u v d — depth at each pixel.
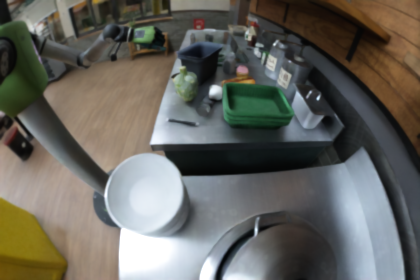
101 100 1.918
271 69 0.683
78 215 0.928
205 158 0.516
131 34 0.432
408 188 0.174
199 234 0.290
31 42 0.222
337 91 0.476
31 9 1.053
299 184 0.369
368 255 0.209
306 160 0.589
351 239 0.254
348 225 0.281
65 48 0.430
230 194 0.351
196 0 2.247
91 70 2.674
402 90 0.181
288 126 0.505
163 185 0.265
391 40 0.169
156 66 2.570
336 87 0.478
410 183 0.170
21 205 0.766
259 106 0.507
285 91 0.592
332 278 0.163
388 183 0.249
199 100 0.566
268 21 0.923
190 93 0.501
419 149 0.141
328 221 0.297
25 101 0.250
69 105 1.864
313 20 0.478
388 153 0.260
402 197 0.189
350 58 0.344
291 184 0.369
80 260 0.692
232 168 0.585
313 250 0.205
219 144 0.450
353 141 0.412
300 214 0.317
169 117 0.503
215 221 0.310
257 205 0.335
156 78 2.277
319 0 0.181
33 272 0.285
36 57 0.265
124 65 2.678
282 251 0.209
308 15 0.498
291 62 0.496
